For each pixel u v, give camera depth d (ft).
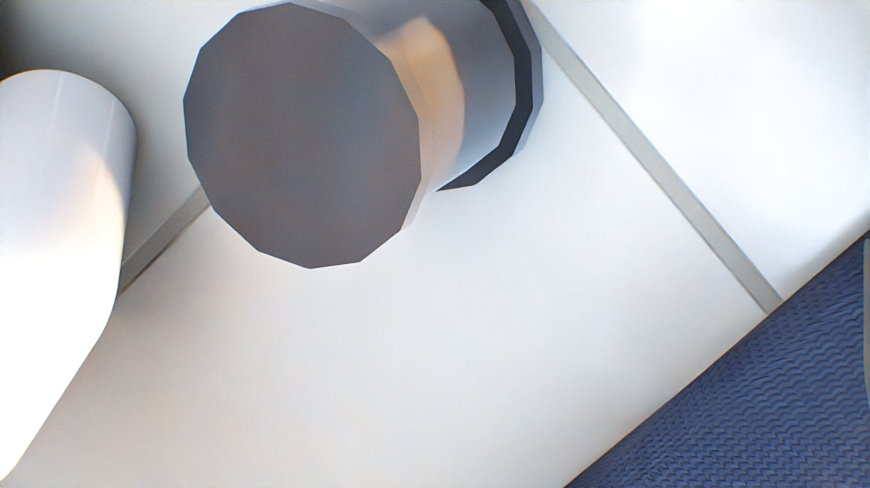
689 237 0.785
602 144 0.789
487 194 0.817
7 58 0.900
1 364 0.783
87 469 0.953
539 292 0.821
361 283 0.856
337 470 0.891
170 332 0.908
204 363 0.905
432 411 0.860
